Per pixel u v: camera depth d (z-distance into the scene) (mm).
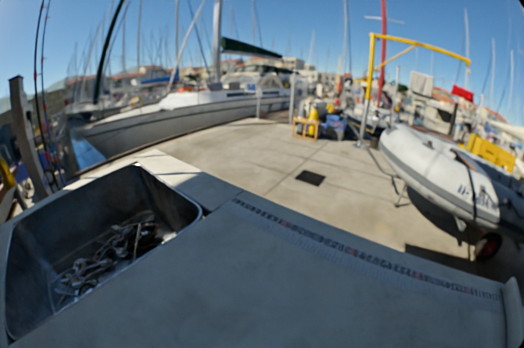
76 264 268
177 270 178
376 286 156
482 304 73
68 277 231
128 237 359
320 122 3468
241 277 178
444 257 983
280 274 182
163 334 111
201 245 214
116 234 362
